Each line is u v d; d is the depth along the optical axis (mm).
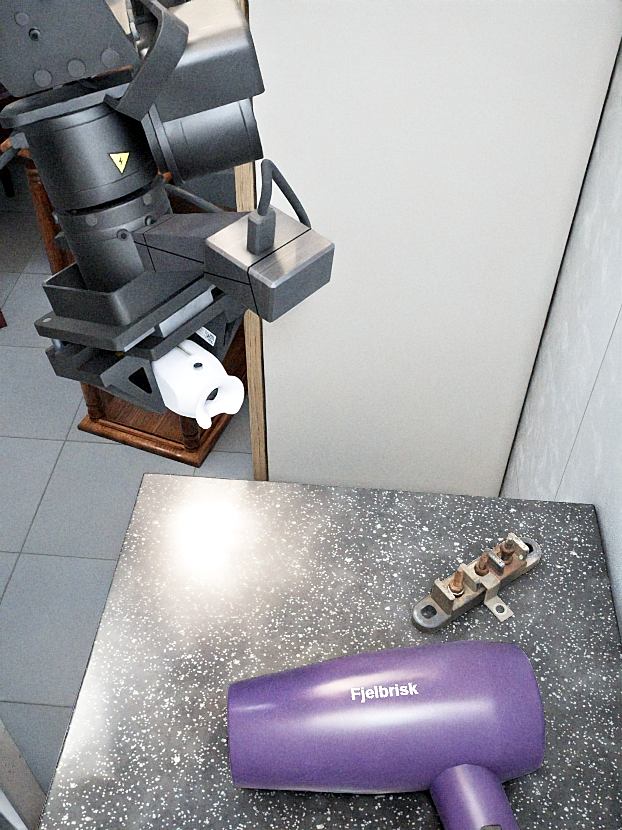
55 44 349
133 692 552
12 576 1600
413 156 773
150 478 682
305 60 717
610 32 681
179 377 461
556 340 849
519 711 466
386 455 1069
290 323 926
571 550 637
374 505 665
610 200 692
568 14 674
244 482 680
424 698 466
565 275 829
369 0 679
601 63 699
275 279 346
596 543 642
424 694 468
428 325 913
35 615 1540
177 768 517
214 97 384
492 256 843
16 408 1919
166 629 585
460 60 707
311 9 687
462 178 785
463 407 997
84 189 400
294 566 623
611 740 533
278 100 745
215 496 669
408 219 821
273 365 974
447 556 632
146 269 424
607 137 713
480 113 738
